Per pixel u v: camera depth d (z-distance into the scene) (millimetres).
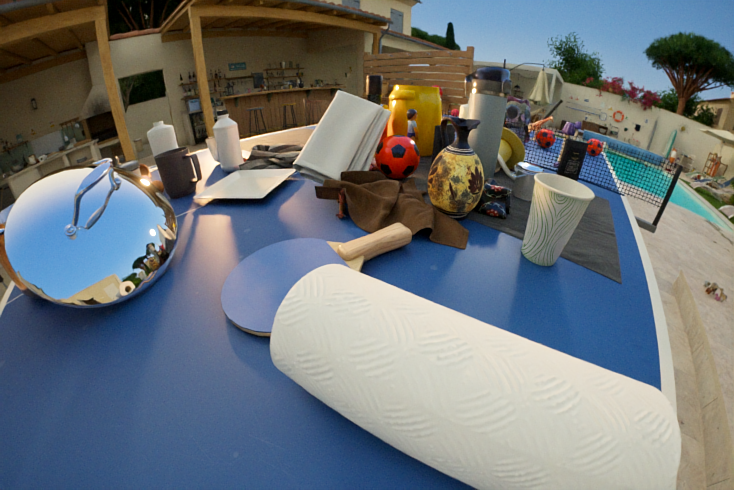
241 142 1072
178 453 131
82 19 1442
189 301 259
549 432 82
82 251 202
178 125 5602
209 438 145
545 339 215
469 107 473
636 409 76
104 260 222
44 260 168
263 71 6628
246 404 171
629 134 8902
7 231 146
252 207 460
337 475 134
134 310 240
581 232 388
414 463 140
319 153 466
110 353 189
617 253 333
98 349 190
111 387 161
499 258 325
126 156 2715
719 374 551
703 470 376
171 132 568
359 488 127
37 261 162
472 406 97
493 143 478
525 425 87
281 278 274
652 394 82
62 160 2609
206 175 663
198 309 249
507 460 85
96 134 4051
